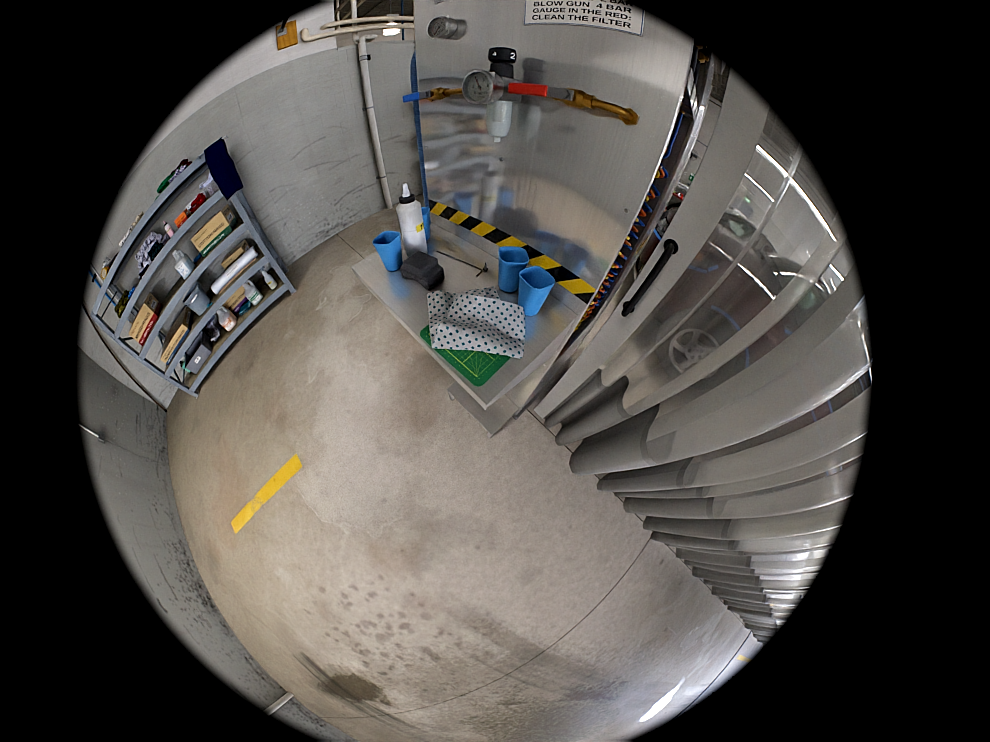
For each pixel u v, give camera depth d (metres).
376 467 1.186
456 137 0.354
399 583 0.884
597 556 0.944
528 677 0.509
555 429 1.301
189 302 0.874
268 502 0.999
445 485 1.160
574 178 0.281
